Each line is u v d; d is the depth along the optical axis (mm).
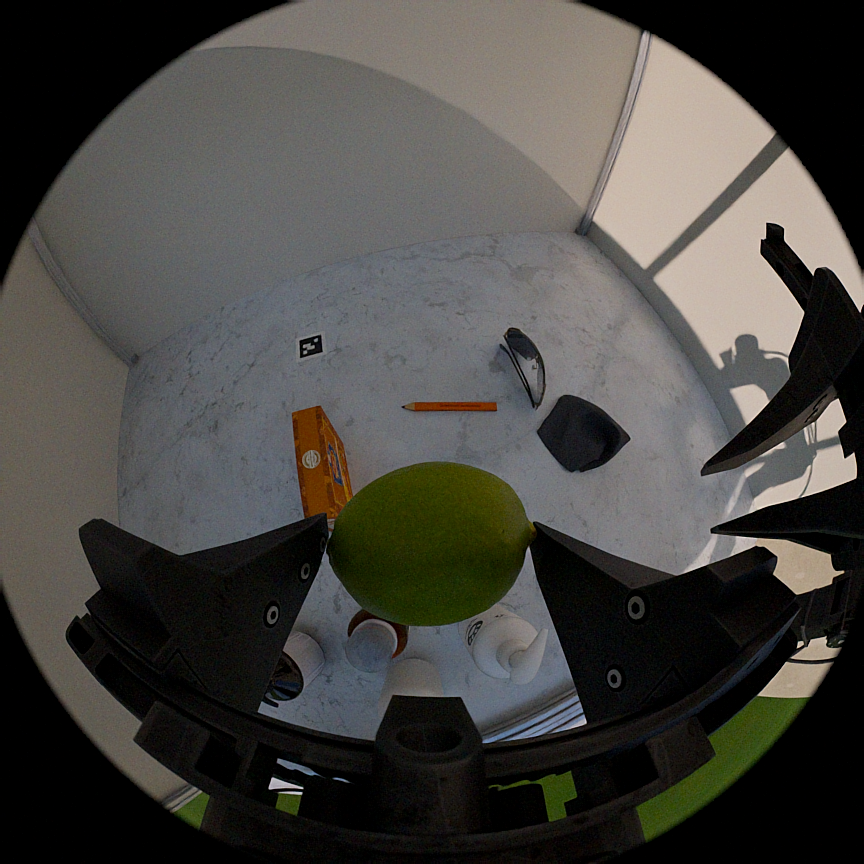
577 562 75
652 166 385
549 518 439
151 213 268
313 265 607
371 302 578
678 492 459
